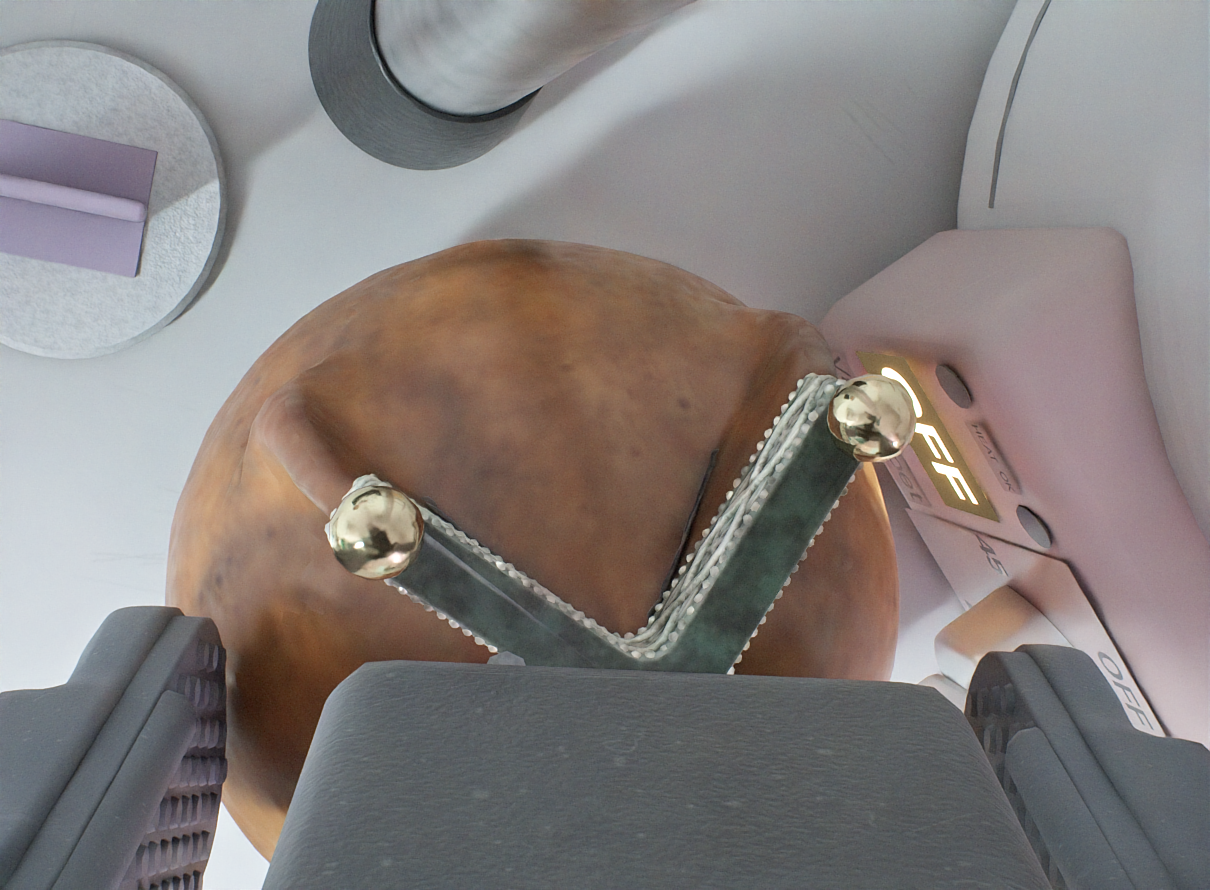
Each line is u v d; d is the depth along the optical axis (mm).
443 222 255
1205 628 222
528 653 155
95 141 238
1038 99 241
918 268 251
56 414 245
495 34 165
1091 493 216
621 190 261
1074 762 149
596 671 84
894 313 238
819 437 158
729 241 266
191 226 243
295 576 177
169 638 165
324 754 75
